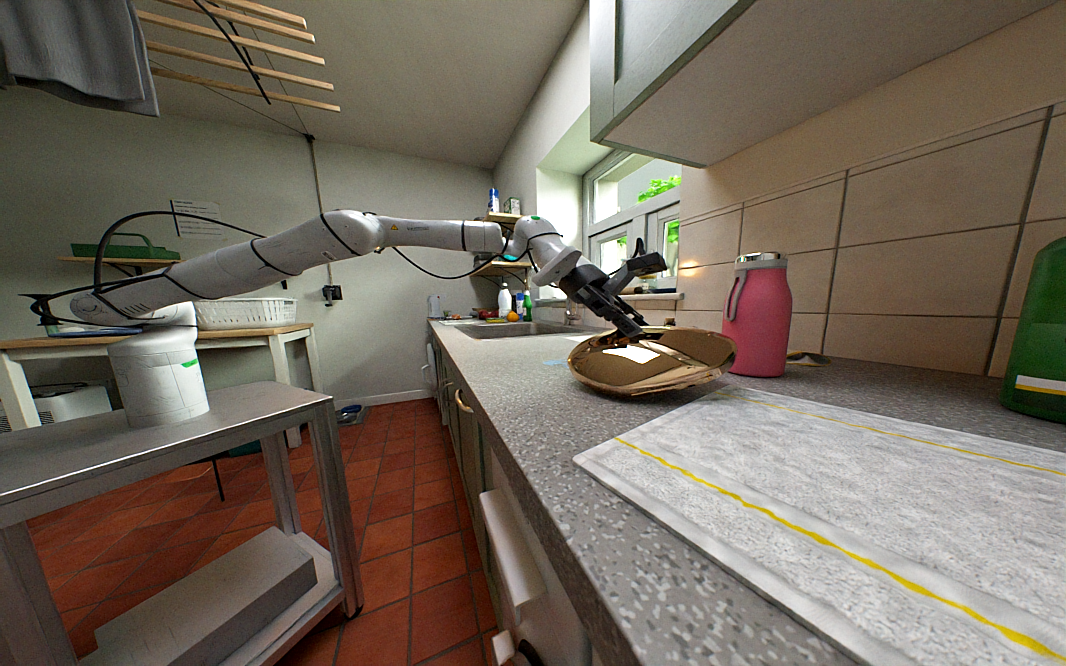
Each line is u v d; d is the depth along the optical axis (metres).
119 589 0.749
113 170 1.454
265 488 1.153
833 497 0.137
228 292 0.446
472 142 1.821
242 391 0.650
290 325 1.624
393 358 2.102
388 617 0.668
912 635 0.081
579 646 0.159
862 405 0.257
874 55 0.345
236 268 0.414
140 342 0.451
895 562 0.103
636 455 0.177
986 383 0.312
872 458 0.169
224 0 0.721
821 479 0.150
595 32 0.478
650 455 0.177
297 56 0.927
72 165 1.401
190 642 0.477
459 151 1.926
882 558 0.105
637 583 0.100
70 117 1.379
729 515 0.127
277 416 0.515
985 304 0.339
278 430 0.518
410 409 1.988
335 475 0.619
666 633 0.085
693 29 0.323
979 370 0.346
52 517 1.014
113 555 0.852
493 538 0.242
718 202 0.619
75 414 1.344
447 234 0.461
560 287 0.429
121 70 0.725
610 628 0.092
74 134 1.391
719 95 0.408
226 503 1.068
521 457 0.183
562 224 1.568
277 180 1.709
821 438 0.193
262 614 0.556
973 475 0.151
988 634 0.081
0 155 1.316
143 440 0.416
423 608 0.686
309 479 1.207
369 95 1.395
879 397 0.276
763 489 0.143
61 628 0.483
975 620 0.084
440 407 1.788
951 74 0.346
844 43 0.328
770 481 0.149
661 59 0.365
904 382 0.322
